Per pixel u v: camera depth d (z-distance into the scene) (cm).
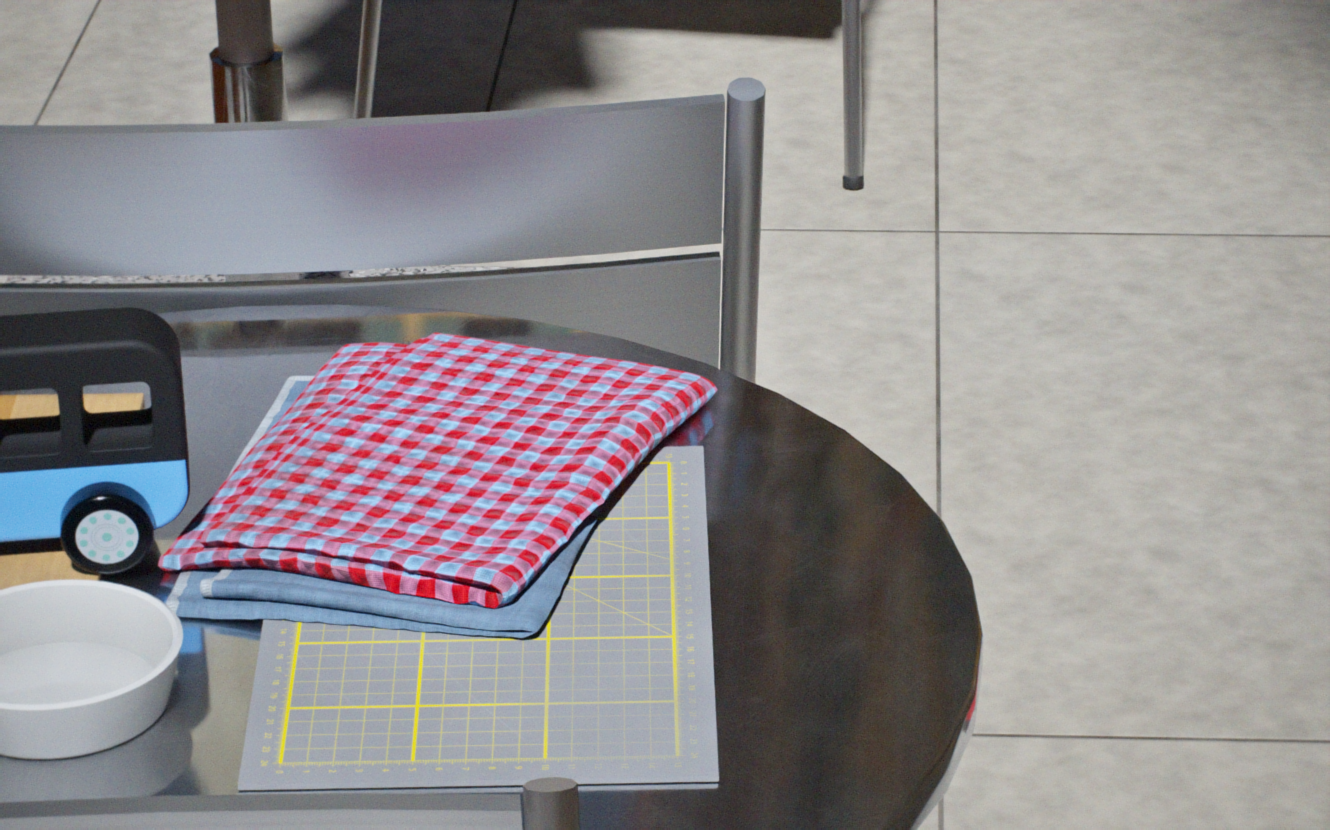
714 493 168.6
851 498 168.0
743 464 170.9
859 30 375.1
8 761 150.1
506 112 181.0
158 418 160.7
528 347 178.8
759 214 186.8
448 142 180.8
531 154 182.0
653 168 183.8
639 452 168.6
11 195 182.2
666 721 151.4
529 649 156.4
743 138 182.8
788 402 176.1
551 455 167.7
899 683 154.3
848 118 376.3
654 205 185.4
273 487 165.6
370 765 148.9
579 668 155.0
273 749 150.0
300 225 183.7
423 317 184.5
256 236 184.0
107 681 154.3
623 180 184.0
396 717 151.9
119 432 162.5
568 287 188.2
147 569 163.3
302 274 346.1
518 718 151.8
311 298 186.9
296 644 157.0
